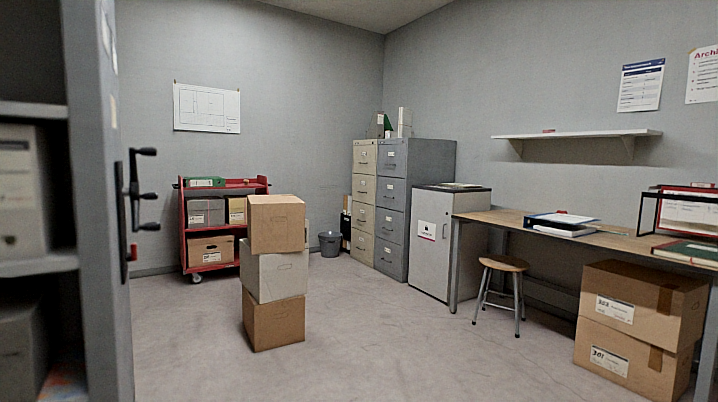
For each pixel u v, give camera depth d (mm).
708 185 1730
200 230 2900
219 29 3221
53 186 953
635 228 2109
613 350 1779
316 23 3726
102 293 892
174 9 3011
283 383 1712
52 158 955
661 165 1990
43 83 1028
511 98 2789
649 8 2009
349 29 3948
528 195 2696
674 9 1915
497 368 1882
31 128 811
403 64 3931
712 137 1806
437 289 2735
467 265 2742
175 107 3096
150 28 2933
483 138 3036
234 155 3424
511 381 1775
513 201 2809
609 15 2182
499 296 2873
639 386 1693
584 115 2329
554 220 1884
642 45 2044
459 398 1639
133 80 2911
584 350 1895
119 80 2860
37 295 949
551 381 1783
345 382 1732
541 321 2448
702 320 1676
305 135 3806
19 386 839
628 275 1732
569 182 2429
